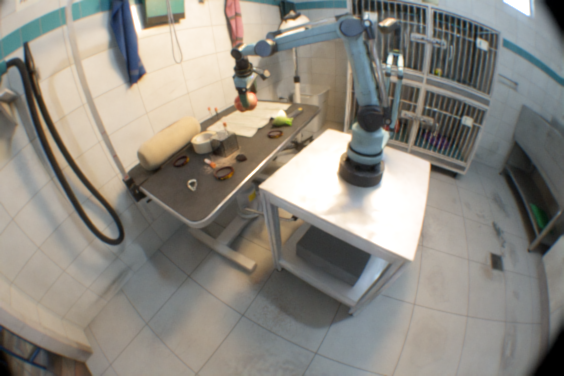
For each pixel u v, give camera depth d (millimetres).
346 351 630
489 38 605
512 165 1115
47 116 391
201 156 803
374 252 449
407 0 776
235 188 627
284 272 1003
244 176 666
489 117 1176
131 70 682
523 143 823
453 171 1442
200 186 648
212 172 704
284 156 1867
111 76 643
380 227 462
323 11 1599
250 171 685
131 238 968
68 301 569
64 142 537
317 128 2170
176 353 653
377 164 593
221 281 984
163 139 736
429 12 739
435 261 865
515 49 545
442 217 1089
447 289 710
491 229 871
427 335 566
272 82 1799
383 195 547
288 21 1075
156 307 846
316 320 777
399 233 437
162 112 968
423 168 621
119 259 903
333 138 835
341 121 2355
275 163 1792
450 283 728
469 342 418
